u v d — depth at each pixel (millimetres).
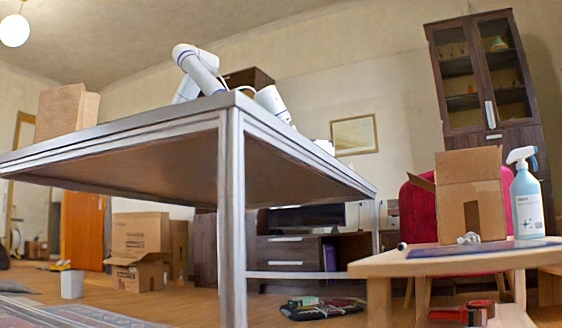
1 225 3960
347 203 3184
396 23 3238
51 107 1430
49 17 3347
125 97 5034
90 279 3585
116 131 889
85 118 1487
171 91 4547
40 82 4714
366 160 3168
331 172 1402
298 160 1108
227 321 672
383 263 628
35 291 2425
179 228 3846
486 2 2834
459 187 1059
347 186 1742
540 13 2573
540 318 1342
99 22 3588
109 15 3487
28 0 2999
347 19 3501
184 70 1751
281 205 2669
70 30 3656
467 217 1031
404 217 1816
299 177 1654
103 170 1381
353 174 1739
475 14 2478
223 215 715
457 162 1055
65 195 5014
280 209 3176
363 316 1926
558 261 480
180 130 804
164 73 4688
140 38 4010
